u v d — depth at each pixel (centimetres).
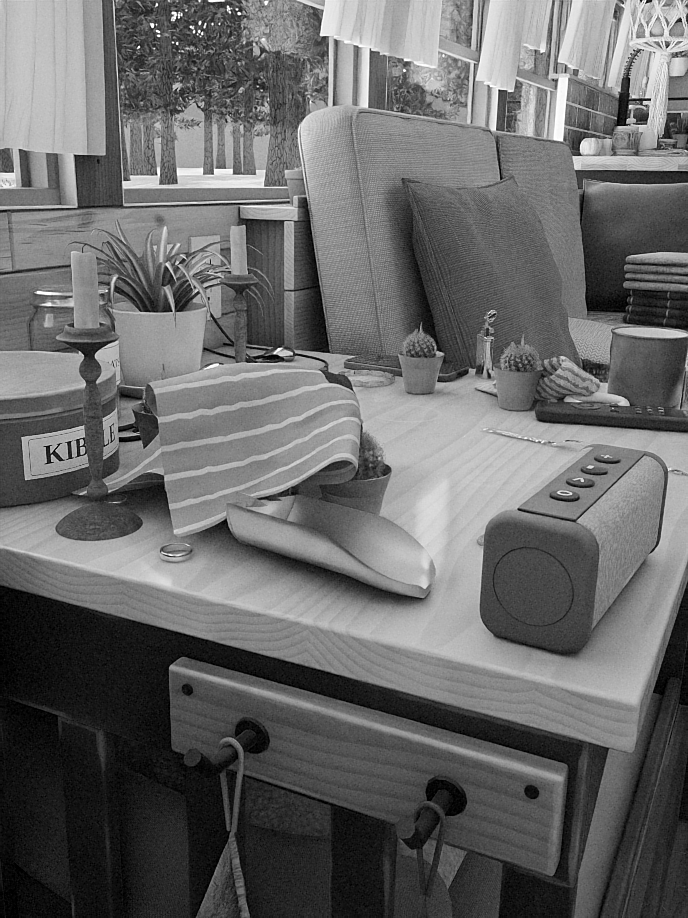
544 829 47.5
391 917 56.9
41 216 100.1
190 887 63.0
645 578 58.9
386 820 51.9
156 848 72.3
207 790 60.0
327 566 56.2
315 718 52.3
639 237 275.0
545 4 241.7
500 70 221.3
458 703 49.4
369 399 104.7
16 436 67.8
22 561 61.3
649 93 414.4
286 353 124.3
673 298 247.2
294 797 84.8
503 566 49.4
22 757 81.5
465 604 54.8
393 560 59.3
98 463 64.2
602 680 46.8
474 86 233.5
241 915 54.0
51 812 76.1
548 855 47.8
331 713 51.8
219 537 64.2
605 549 48.6
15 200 99.1
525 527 48.2
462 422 95.7
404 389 110.0
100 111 100.5
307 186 129.9
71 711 63.5
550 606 48.5
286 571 58.9
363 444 63.8
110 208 110.0
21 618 63.4
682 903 113.8
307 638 52.7
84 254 59.8
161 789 77.7
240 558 60.7
